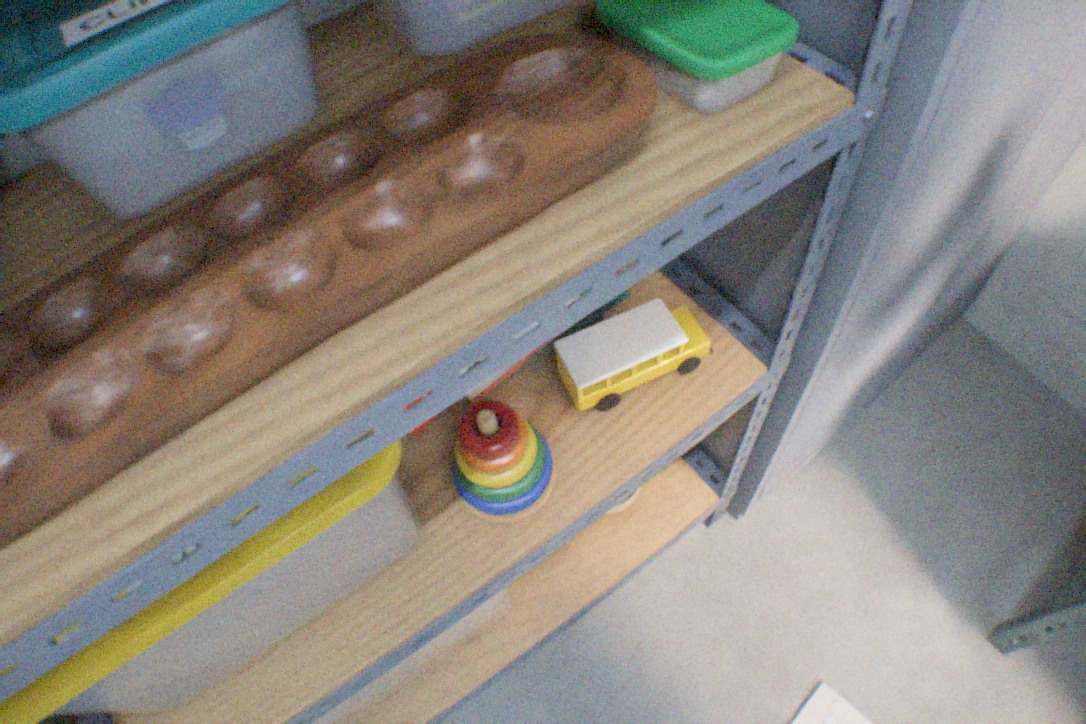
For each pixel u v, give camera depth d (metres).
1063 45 0.581
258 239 0.361
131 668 0.483
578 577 1.055
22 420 0.310
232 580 0.455
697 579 1.193
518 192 0.362
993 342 1.418
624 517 1.106
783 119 0.438
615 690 1.095
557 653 1.140
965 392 1.354
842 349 0.796
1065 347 1.257
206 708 0.594
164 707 0.570
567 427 0.744
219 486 0.315
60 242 0.434
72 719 0.633
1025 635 0.974
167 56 0.354
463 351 0.364
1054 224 1.144
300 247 0.365
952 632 1.086
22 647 0.290
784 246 0.697
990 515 1.197
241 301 0.335
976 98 0.517
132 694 0.510
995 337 1.409
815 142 0.455
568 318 0.407
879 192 0.543
